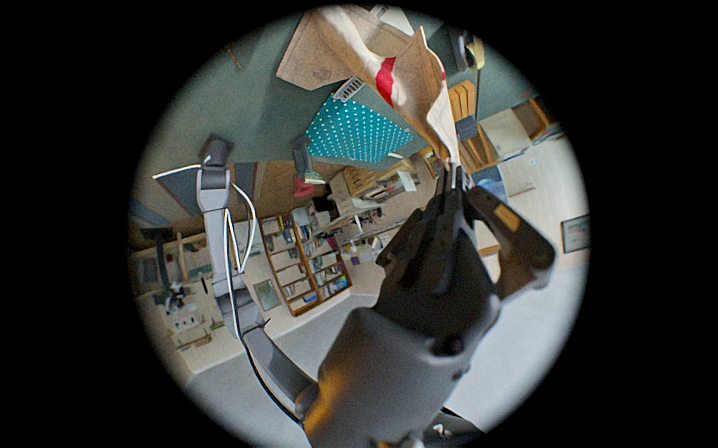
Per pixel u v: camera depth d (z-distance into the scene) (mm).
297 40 68
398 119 377
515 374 300
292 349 1776
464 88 185
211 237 181
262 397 696
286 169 1498
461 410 322
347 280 3854
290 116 244
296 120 268
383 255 119
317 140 392
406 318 60
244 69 77
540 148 545
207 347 1120
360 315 56
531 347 360
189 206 861
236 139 214
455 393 470
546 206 684
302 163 353
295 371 110
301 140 350
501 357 497
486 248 1449
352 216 2351
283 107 205
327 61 122
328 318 2829
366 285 3445
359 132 418
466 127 351
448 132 70
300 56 98
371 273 3232
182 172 500
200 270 1241
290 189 2069
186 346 772
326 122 320
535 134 434
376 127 408
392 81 72
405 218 2246
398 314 67
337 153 520
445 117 63
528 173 777
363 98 257
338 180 2201
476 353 708
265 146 305
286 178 1700
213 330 1354
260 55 69
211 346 1187
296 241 3122
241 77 87
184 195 691
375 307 90
